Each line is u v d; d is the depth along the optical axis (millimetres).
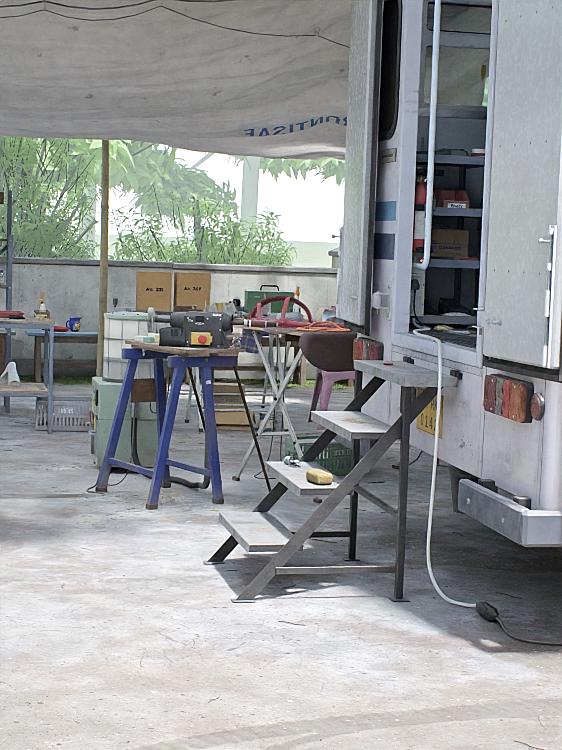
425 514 7399
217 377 14082
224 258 15402
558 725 4199
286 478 5733
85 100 7951
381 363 6081
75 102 7969
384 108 6970
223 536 6687
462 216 7086
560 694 4493
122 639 4930
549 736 4101
